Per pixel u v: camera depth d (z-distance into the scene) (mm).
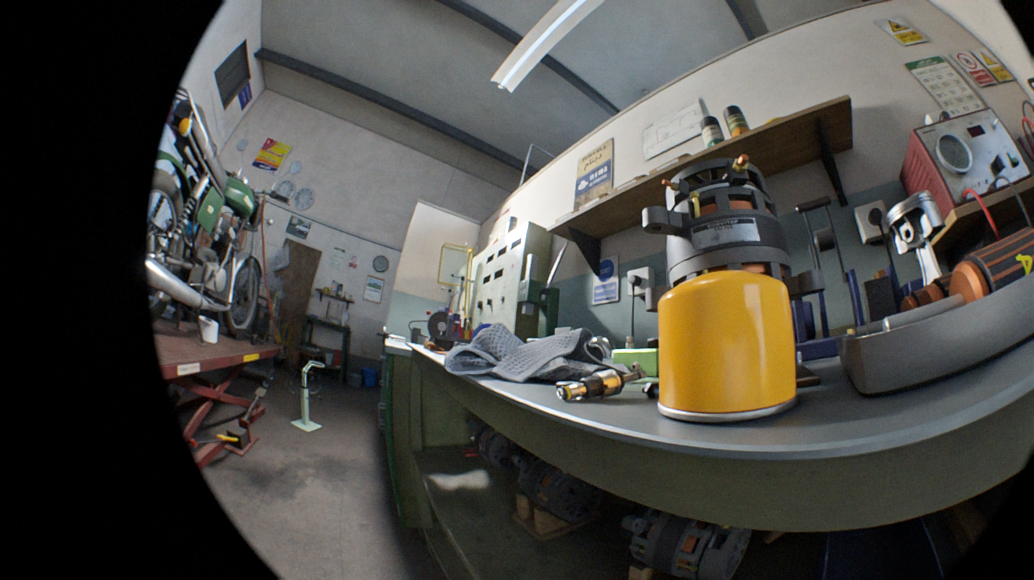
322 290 2233
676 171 683
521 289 1022
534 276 1053
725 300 107
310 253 2179
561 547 279
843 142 480
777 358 95
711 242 212
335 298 2433
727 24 2057
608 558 254
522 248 1238
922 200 162
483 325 849
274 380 892
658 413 124
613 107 3383
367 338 2704
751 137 536
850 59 488
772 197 653
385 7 1341
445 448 647
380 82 2349
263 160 1394
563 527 340
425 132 3531
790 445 54
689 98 985
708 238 215
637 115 1199
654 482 89
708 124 710
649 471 93
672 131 990
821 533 183
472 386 243
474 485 461
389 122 3116
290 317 1694
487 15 1935
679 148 949
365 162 3075
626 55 2630
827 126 449
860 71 464
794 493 52
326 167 2473
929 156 212
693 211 244
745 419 86
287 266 1807
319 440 668
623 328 892
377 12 1346
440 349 494
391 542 313
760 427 78
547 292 1009
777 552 186
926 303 98
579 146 1500
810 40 607
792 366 99
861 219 429
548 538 301
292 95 1626
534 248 1273
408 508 456
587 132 3918
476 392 233
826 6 1382
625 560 248
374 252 3080
